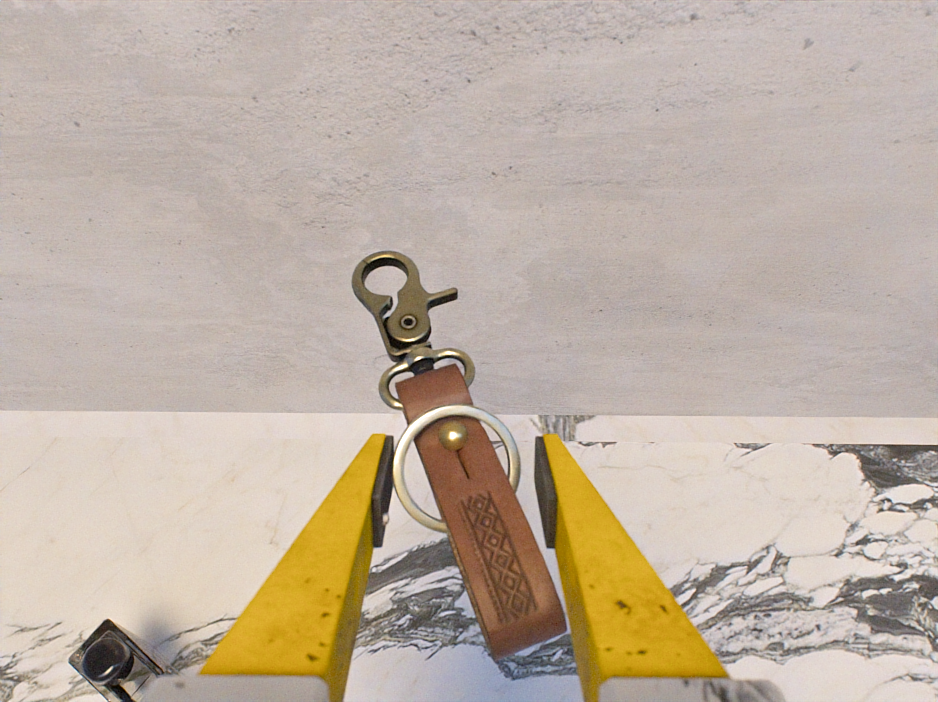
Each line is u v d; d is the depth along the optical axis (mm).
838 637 465
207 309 457
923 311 441
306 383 527
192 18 296
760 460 530
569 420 553
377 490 164
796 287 425
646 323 458
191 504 525
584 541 143
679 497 517
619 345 478
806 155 346
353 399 544
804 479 522
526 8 289
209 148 351
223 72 316
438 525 184
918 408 535
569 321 458
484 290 435
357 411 559
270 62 312
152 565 503
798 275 417
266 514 520
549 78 315
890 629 467
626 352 485
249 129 341
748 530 503
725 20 291
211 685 103
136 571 501
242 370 515
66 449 552
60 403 561
